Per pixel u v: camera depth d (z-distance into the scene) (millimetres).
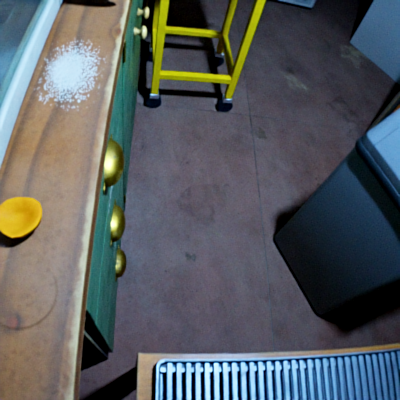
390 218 808
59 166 359
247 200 1429
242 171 1493
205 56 1804
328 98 1827
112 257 810
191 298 1204
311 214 1090
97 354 895
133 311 1149
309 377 594
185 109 1601
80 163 365
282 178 1514
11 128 346
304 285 1255
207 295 1219
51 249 318
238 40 1924
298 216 1156
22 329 280
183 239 1302
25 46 371
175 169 1438
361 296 998
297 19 2162
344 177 909
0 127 319
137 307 1158
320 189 1016
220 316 1192
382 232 845
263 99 1725
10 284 296
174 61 1744
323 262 1110
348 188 908
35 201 317
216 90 1695
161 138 1499
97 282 526
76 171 360
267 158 1550
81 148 374
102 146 382
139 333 1120
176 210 1352
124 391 1028
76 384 281
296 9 2226
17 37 400
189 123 1565
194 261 1269
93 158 371
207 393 556
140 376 572
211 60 1739
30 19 420
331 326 1240
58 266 312
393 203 782
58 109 393
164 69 1704
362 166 839
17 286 296
